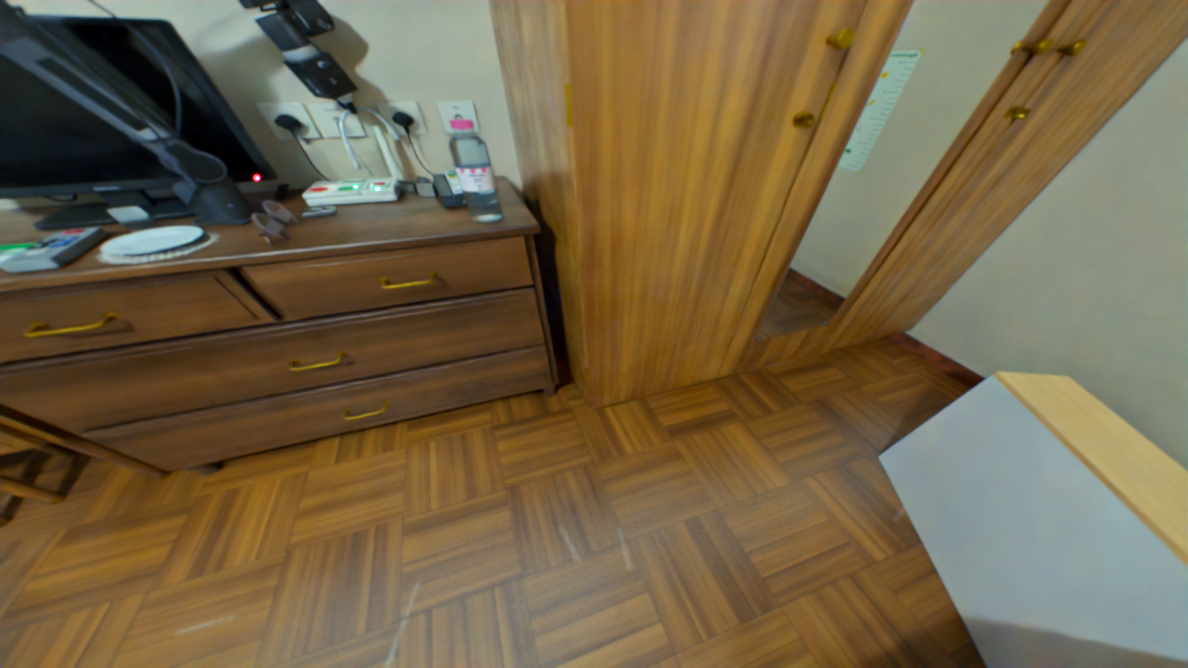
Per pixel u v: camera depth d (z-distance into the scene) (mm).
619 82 484
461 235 689
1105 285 961
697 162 603
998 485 719
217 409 817
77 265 561
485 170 656
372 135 879
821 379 1341
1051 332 1083
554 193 712
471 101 885
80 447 835
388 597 783
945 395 1283
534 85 620
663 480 1009
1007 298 1154
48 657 698
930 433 897
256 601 774
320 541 871
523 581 810
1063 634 589
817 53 538
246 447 924
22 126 607
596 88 481
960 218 967
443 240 685
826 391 1292
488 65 851
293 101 791
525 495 970
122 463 909
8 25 458
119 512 921
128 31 580
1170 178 829
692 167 607
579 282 743
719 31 475
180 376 723
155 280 589
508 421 1167
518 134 889
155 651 707
